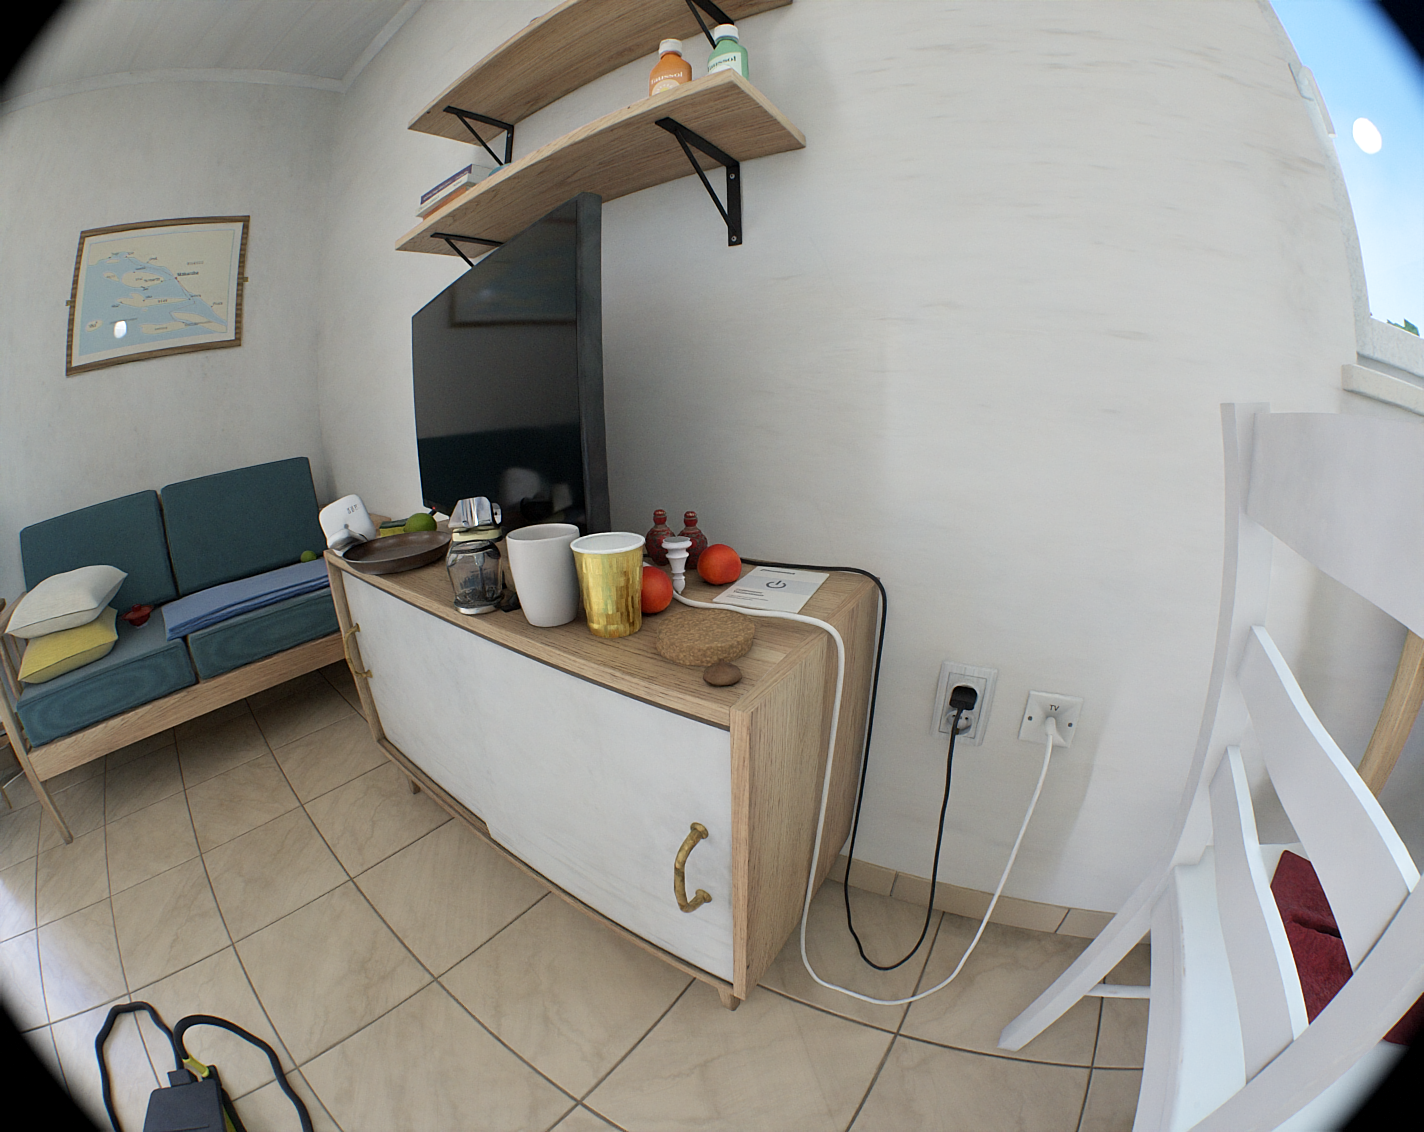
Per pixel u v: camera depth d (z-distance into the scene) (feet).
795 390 2.335
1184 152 1.121
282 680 3.732
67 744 1.633
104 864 1.484
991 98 1.491
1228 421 0.866
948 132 1.646
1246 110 0.831
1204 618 1.557
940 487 2.094
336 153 4.630
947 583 2.167
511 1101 1.334
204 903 1.786
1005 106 1.475
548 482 2.040
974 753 2.247
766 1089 1.514
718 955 1.729
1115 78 1.152
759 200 2.173
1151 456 1.586
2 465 1.624
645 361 2.728
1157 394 1.517
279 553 4.834
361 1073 1.213
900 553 2.254
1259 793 1.417
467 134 2.812
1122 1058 1.146
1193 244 1.251
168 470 3.915
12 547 1.863
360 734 4.169
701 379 2.576
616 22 1.844
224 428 4.534
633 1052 1.717
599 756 1.734
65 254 1.781
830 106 1.857
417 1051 1.470
